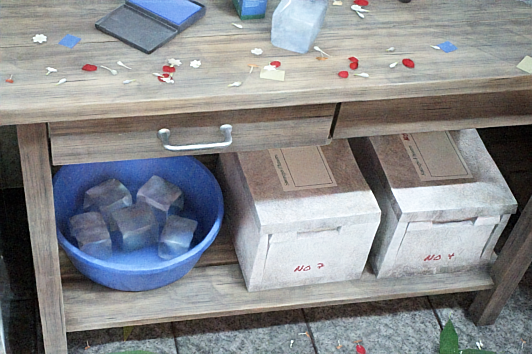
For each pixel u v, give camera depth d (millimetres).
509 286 1710
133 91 1153
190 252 1586
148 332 1771
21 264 1882
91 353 1730
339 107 1266
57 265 1433
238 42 1242
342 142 1690
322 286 1697
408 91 1206
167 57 1209
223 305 1654
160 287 1678
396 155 1670
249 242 1628
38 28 1245
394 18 1303
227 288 1684
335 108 1284
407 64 1219
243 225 1662
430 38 1269
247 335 1776
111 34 1234
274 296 1675
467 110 1310
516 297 1877
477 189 1612
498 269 1698
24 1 1292
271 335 1779
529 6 1342
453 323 1821
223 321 1799
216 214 1672
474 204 1585
